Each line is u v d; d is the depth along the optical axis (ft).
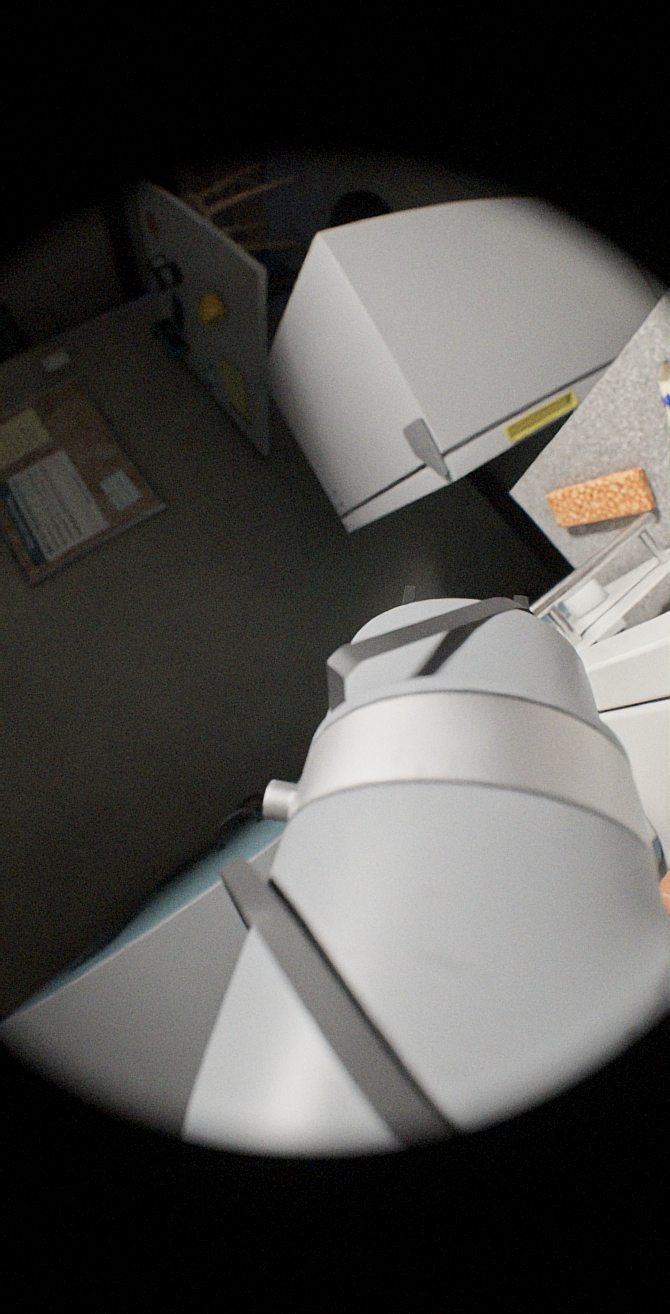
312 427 3.284
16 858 4.121
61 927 3.991
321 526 5.336
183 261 4.088
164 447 5.470
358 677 0.384
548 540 5.515
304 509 5.379
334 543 5.290
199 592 4.999
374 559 5.274
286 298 6.362
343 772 0.263
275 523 5.300
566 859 0.188
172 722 4.604
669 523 1.303
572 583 1.079
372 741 0.266
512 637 0.369
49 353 5.788
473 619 0.380
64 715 4.532
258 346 3.959
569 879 0.181
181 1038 1.360
